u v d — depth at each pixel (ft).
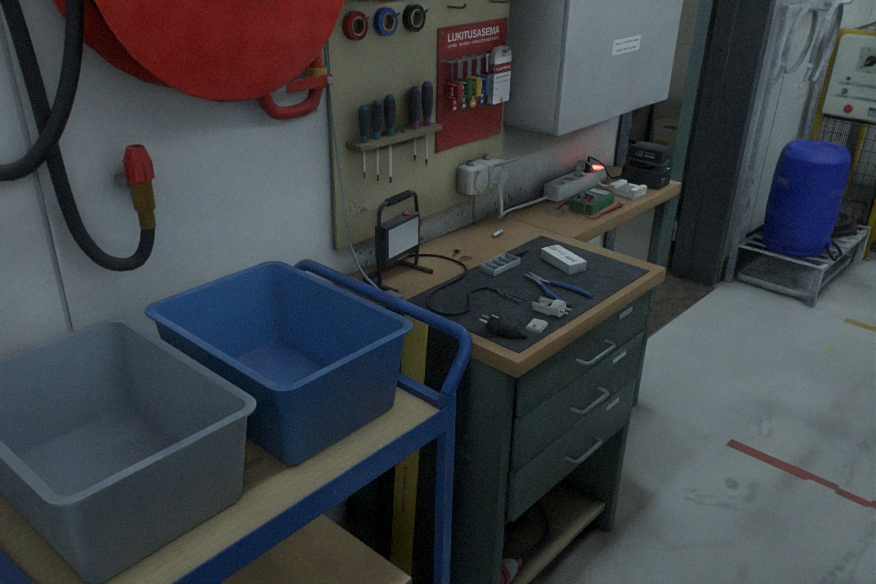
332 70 5.509
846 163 11.787
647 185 8.363
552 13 6.553
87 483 4.057
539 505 7.649
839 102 13.233
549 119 6.911
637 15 7.277
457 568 6.460
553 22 6.574
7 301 4.386
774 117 12.677
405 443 4.457
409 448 4.504
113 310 4.886
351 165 5.934
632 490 8.453
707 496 8.400
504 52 6.765
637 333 6.668
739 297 12.597
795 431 9.463
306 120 5.543
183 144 4.882
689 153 12.761
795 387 10.312
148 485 3.453
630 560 7.568
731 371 10.623
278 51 4.452
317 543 5.592
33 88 3.971
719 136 12.024
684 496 8.390
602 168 8.469
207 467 3.689
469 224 7.360
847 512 8.244
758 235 13.970
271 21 4.357
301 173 5.661
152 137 4.715
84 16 4.051
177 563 3.608
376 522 6.736
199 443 3.583
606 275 6.408
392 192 6.372
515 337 5.479
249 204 5.403
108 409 4.548
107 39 4.172
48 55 4.141
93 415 4.488
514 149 7.557
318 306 4.986
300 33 4.526
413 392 4.847
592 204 7.578
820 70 12.968
